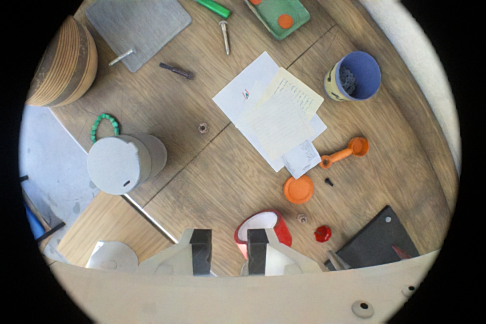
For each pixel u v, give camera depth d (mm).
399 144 428
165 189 416
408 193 448
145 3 357
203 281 54
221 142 408
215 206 427
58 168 1272
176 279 55
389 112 416
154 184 413
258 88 394
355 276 55
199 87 390
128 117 391
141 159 273
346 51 393
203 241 91
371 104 412
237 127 404
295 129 408
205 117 399
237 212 431
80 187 1300
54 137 1240
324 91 403
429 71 297
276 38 375
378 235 446
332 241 454
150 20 363
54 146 1249
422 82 331
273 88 394
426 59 285
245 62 388
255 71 390
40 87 238
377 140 424
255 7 370
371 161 430
